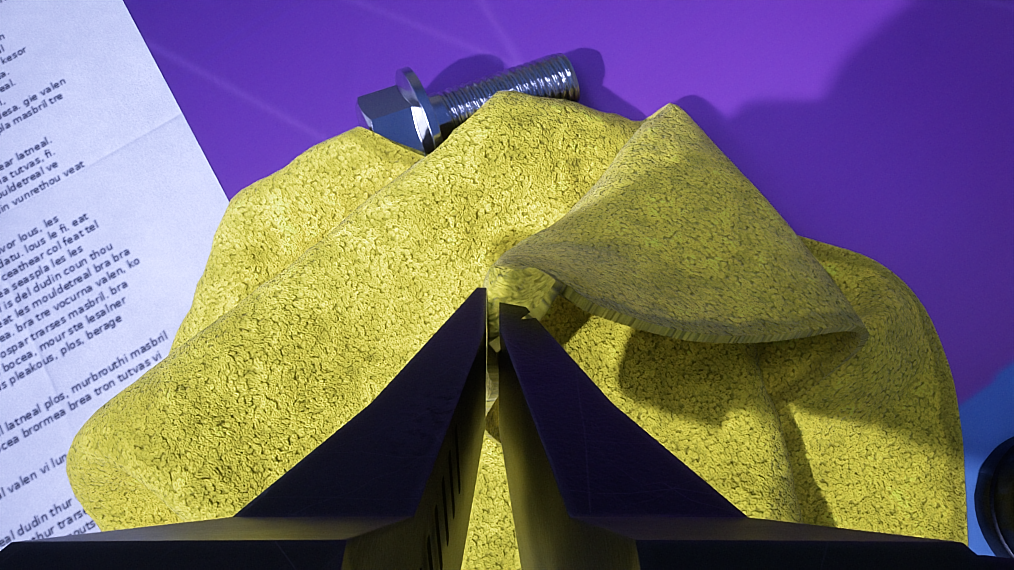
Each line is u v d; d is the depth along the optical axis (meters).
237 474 0.174
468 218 0.189
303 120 0.225
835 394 0.182
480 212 0.189
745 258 0.162
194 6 0.237
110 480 0.183
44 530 0.204
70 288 0.219
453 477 0.094
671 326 0.134
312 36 0.231
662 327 0.132
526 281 0.118
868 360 0.179
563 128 0.193
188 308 0.214
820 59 0.215
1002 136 0.205
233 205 0.197
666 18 0.222
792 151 0.209
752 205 0.175
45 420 0.211
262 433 0.178
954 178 0.204
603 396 0.093
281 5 0.235
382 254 0.188
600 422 0.088
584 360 0.188
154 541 0.051
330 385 0.186
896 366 0.186
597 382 0.187
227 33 0.234
